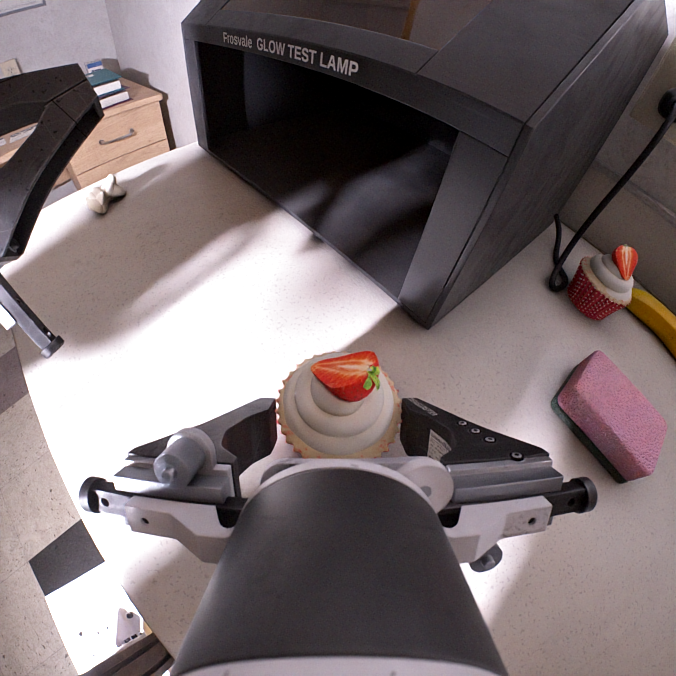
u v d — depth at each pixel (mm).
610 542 173
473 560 76
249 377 214
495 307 278
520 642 139
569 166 214
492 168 138
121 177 334
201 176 342
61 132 94
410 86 141
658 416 198
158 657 324
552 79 108
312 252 286
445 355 243
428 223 189
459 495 90
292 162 355
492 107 119
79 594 398
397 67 139
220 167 356
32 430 936
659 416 198
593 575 161
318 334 239
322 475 67
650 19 107
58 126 92
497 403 226
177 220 294
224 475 97
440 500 77
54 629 619
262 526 54
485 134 130
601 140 244
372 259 274
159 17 729
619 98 183
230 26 201
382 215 312
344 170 356
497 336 260
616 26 93
